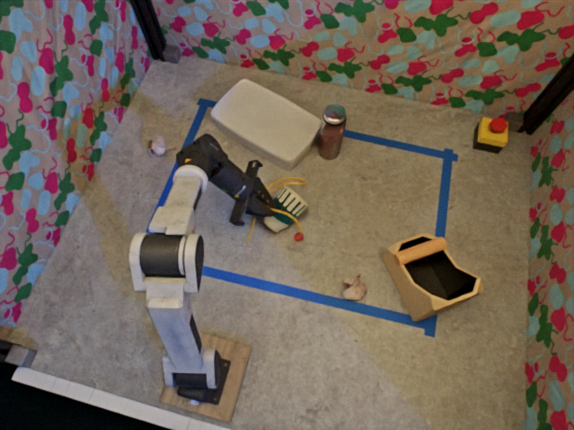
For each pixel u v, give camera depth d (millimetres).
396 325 928
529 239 1004
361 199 1058
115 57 1072
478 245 1003
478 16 904
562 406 737
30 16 783
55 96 895
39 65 831
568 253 829
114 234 1026
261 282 972
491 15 894
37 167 892
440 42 988
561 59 945
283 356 903
